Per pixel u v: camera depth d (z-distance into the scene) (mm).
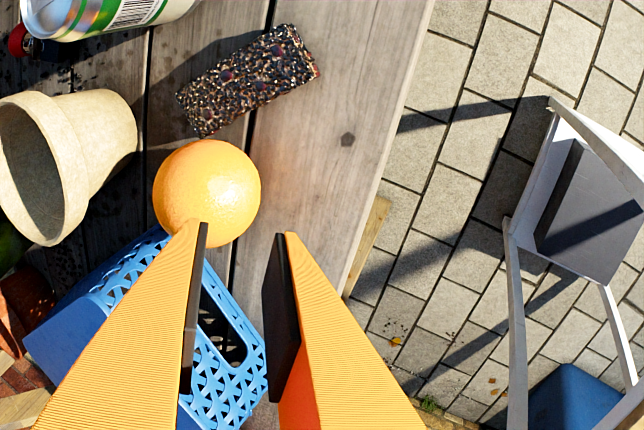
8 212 290
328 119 255
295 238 86
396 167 1157
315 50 228
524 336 693
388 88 227
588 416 1074
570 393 1150
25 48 264
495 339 1361
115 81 294
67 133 230
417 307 1422
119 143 296
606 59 686
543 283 1158
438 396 1638
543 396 1310
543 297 1185
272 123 272
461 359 1476
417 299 1402
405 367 1615
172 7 201
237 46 244
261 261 352
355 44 217
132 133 310
